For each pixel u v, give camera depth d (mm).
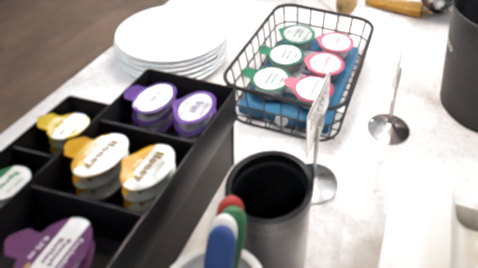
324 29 932
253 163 516
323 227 566
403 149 678
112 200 493
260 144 666
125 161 476
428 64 858
